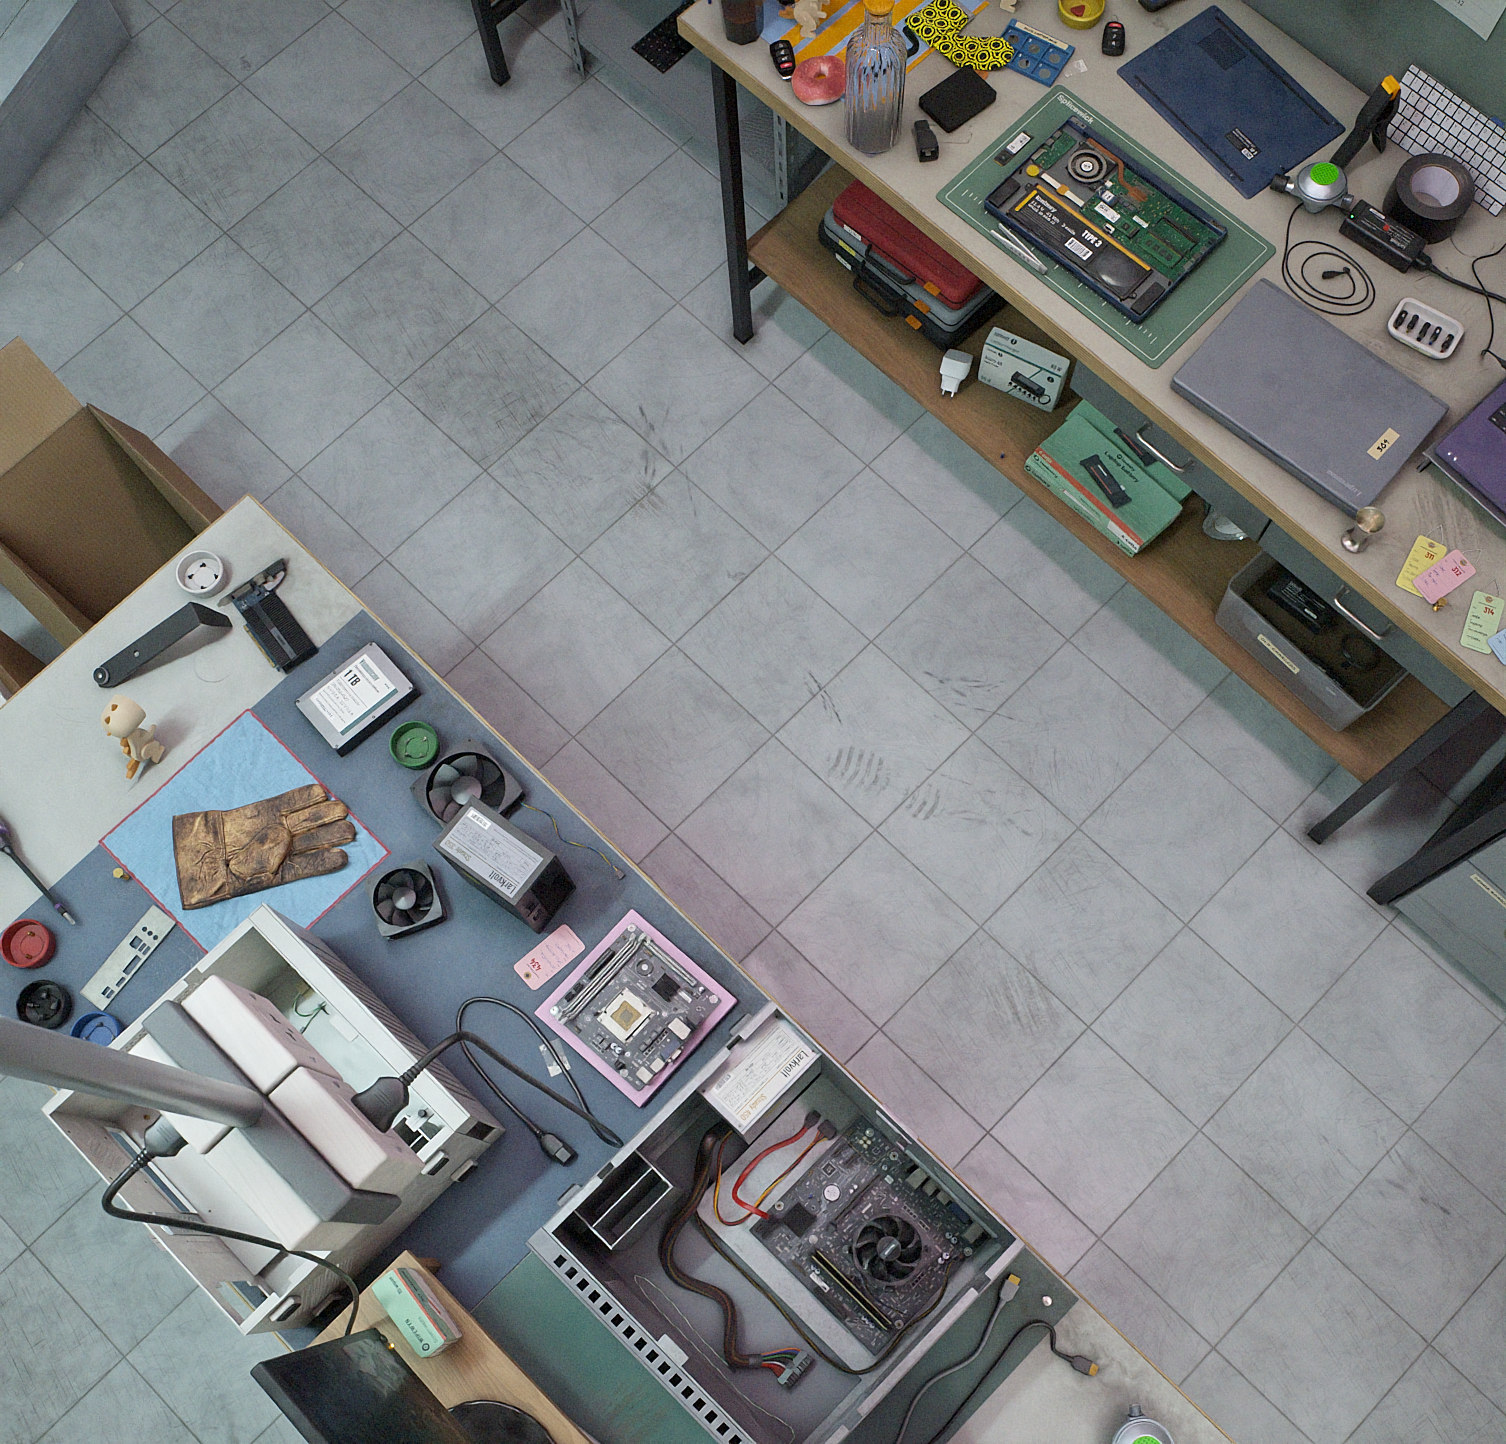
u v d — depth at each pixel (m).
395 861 1.790
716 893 2.590
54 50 2.824
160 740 1.827
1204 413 1.939
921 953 2.565
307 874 1.773
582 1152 1.713
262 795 1.807
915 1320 1.633
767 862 2.601
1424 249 1.992
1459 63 1.915
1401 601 1.880
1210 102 2.040
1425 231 1.968
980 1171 2.484
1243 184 2.011
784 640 2.691
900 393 2.799
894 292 2.523
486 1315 1.674
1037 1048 2.528
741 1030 1.542
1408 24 1.927
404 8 2.999
